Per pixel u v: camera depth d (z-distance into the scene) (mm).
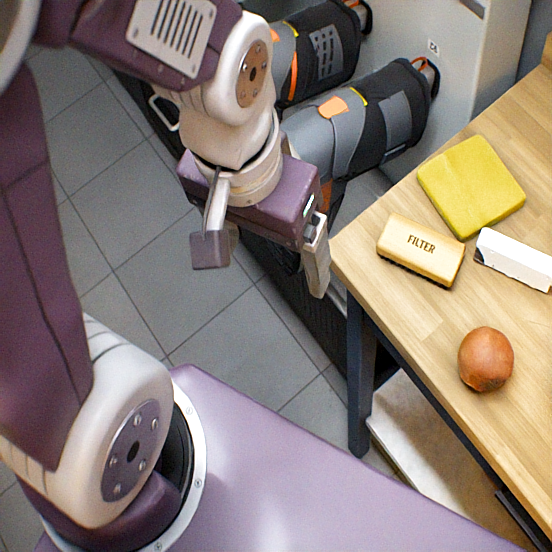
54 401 375
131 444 443
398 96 1210
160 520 506
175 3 367
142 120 2308
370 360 1346
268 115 513
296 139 1133
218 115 453
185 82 404
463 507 1468
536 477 893
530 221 1062
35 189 312
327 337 1769
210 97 444
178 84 398
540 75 1189
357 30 1327
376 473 536
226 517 531
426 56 1288
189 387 580
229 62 431
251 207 563
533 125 1142
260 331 1939
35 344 349
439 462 1516
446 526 513
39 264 333
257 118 505
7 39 250
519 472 898
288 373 1878
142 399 438
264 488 538
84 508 417
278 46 1244
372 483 533
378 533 516
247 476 544
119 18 331
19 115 286
